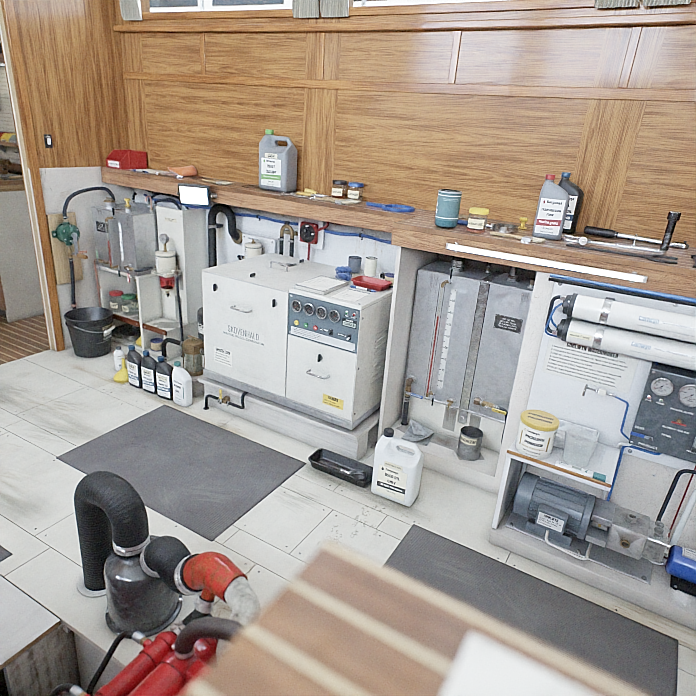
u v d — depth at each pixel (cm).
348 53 262.2
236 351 269.6
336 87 269.4
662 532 191.4
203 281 267.0
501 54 229.1
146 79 329.4
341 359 238.3
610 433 205.3
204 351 281.4
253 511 219.0
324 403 250.5
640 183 217.5
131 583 157.5
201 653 131.3
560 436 208.8
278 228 313.1
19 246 377.9
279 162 281.7
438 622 44.9
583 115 220.5
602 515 196.4
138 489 226.5
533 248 199.5
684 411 183.4
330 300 231.9
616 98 212.8
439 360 257.2
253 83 292.6
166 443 258.7
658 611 185.4
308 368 249.4
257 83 291.3
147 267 338.2
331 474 243.6
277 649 41.7
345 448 254.6
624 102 212.5
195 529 207.2
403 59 249.9
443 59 241.2
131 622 162.5
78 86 316.6
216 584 140.6
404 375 269.5
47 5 292.9
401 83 252.7
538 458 193.7
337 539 207.5
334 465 247.4
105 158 341.4
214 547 199.7
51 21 296.3
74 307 346.2
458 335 248.5
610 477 187.0
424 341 258.3
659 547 188.1
